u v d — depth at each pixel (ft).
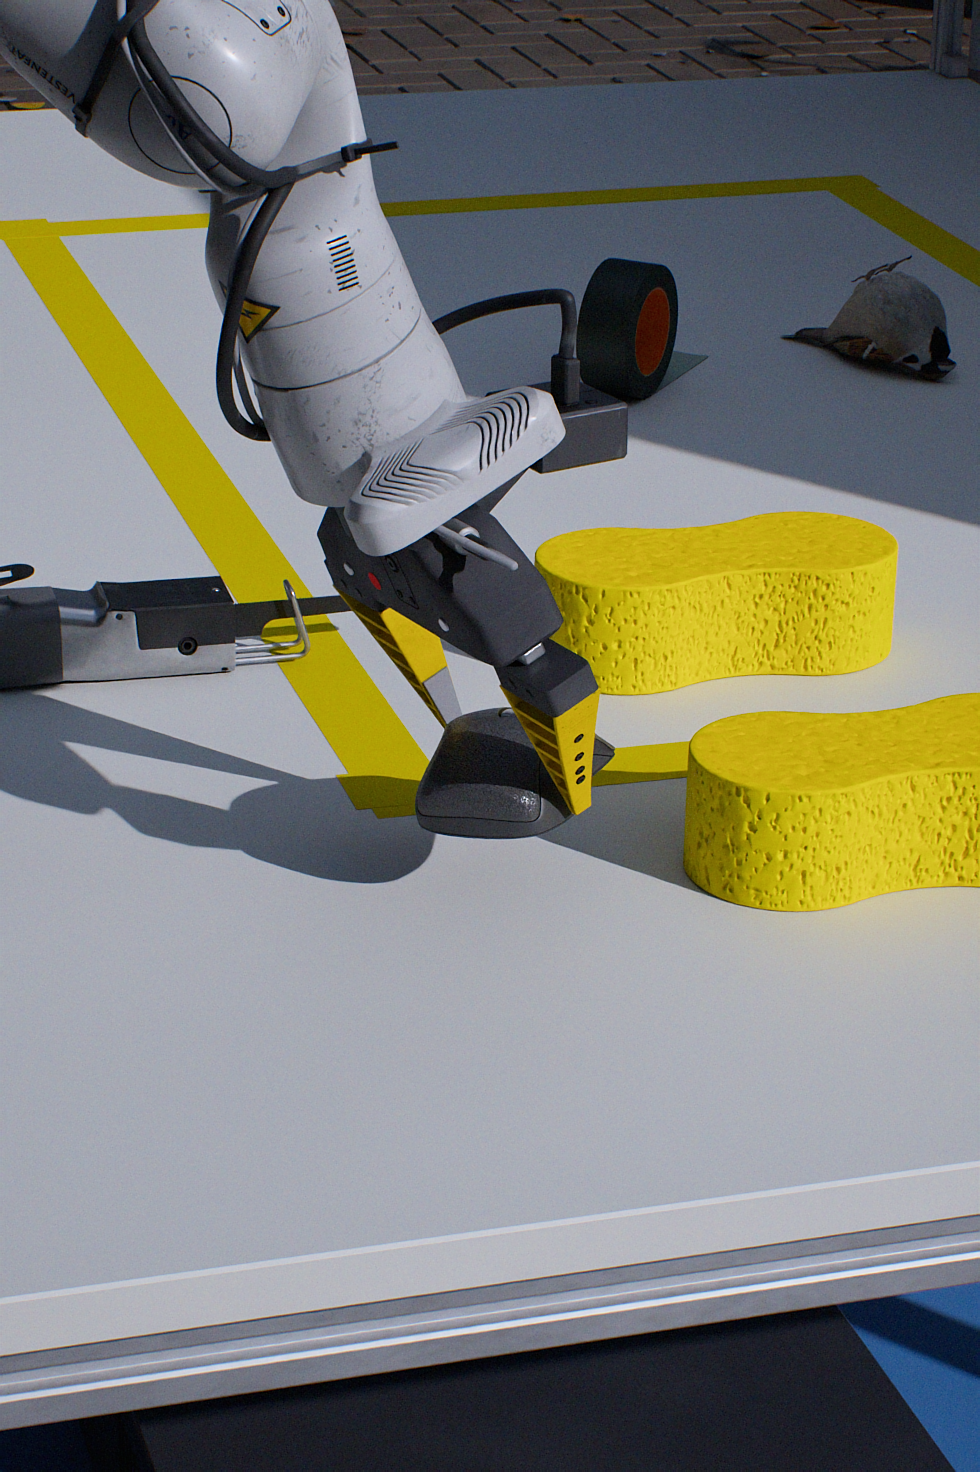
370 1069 4.144
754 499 6.118
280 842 4.738
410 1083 4.113
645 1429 5.687
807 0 23.072
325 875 4.644
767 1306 3.998
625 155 8.510
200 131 3.840
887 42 21.824
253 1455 5.596
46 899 4.557
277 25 3.912
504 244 7.701
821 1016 4.295
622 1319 3.945
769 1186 3.908
